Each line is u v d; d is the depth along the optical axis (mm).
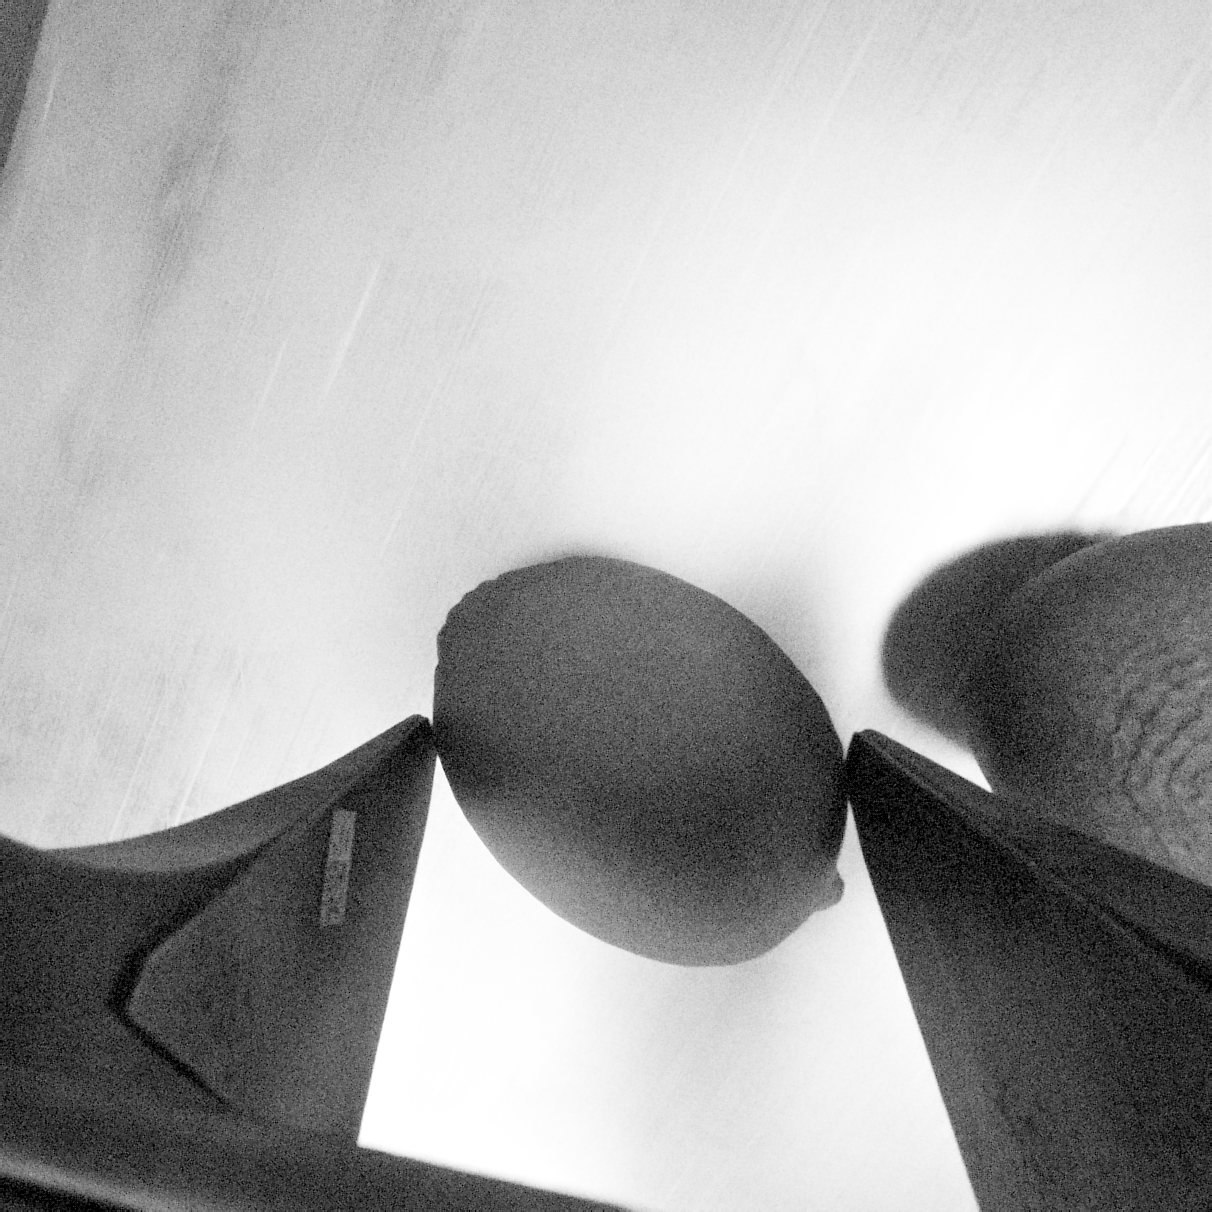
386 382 187
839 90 148
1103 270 136
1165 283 133
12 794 244
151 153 207
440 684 141
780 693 119
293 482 198
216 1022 76
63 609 230
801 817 112
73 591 228
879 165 146
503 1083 189
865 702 154
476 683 130
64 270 221
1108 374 136
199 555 211
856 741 123
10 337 230
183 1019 70
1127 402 136
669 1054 174
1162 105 131
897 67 144
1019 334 140
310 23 187
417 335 183
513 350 175
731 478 160
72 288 220
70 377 223
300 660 202
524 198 171
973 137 141
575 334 169
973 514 145
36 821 241
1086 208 136
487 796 127
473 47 173
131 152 209
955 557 147
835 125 148
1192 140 130
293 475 198
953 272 143
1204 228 131
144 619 219
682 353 162
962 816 88
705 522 162
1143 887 69
